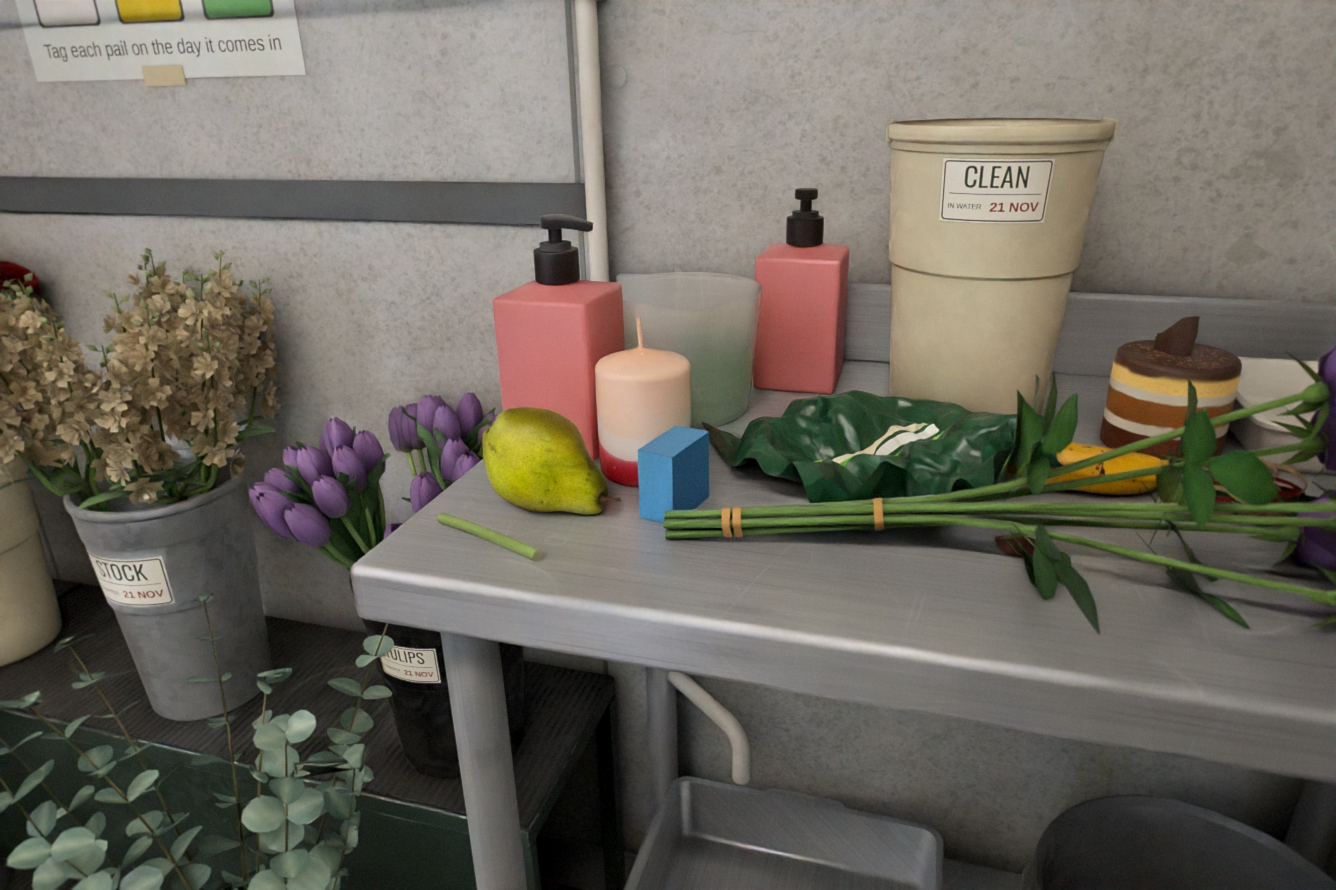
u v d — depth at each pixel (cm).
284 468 121.1
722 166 88.6
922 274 68.1
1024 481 50.0
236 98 101.5
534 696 113.5
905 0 78.5
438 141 96.4
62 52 105.8
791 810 106.7
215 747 105.7
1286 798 97.0
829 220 87.6
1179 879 87.5
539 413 56.7
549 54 89.3
